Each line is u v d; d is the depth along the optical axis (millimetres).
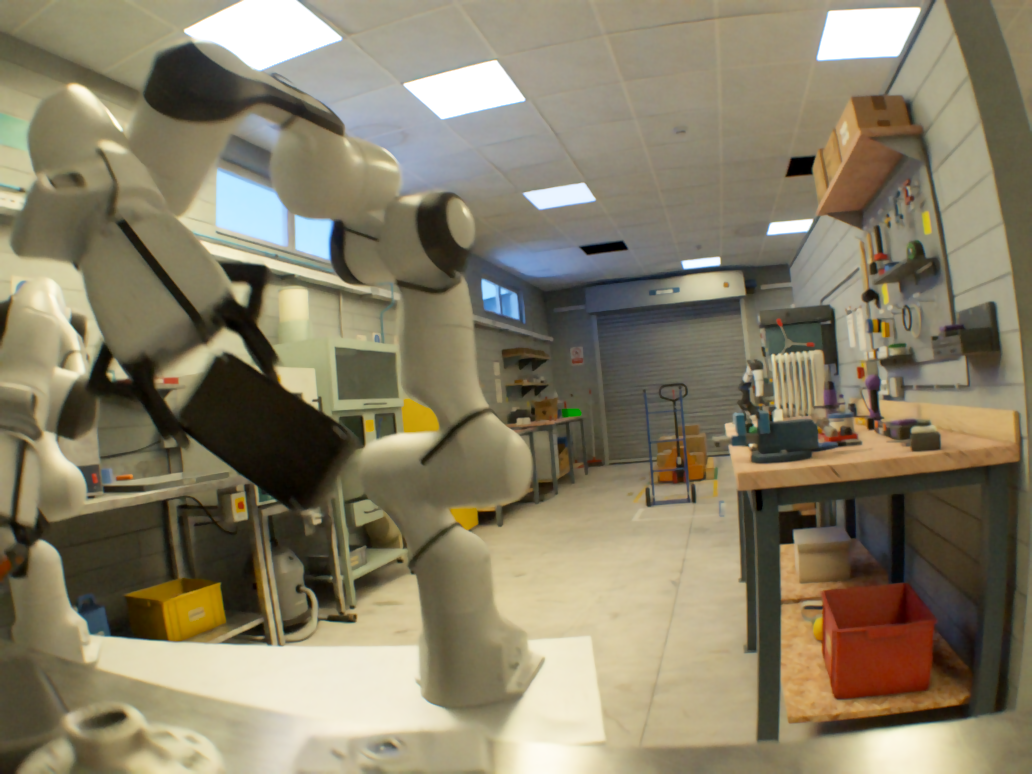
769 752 347
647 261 9367
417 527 891
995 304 1406
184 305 410
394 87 3530
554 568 4378
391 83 3476
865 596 1902
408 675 993
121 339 392
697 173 5545
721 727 1929
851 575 2706
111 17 2247
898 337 2332
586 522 5970
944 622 1899
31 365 693
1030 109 3749
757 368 4869
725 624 2902
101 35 2353
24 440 660
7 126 2154
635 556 4477
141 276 408
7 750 274
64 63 2431
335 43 2935
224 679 970
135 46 2531
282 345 3793
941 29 1366
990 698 1343
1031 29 2670
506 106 3966
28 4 1945
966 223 1520
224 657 1077
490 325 8173
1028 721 296
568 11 2887
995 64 1261
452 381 896
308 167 667
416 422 5552
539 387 10050
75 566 2466
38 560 938
